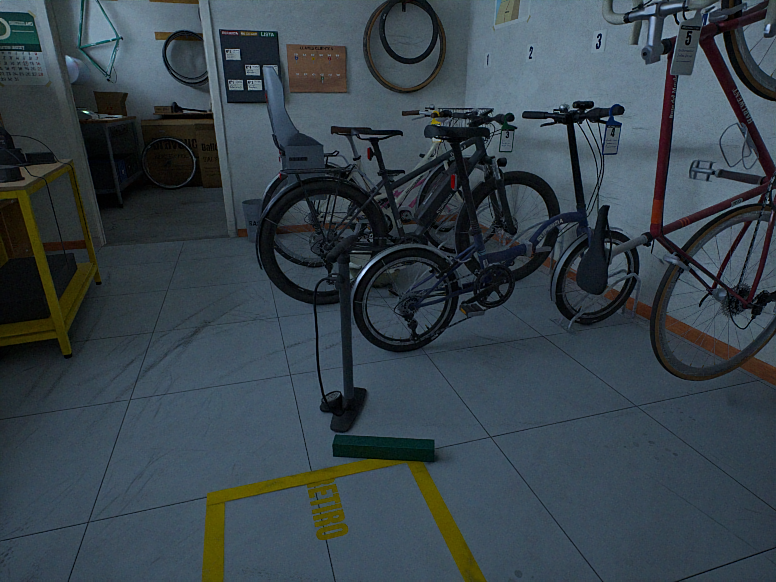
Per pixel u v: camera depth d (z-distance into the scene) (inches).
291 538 49.71
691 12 83.52
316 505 53.78
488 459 60.66
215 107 145.70
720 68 53.86
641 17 51.21
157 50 244.34
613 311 97.81
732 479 57.39
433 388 75.74
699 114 84.17
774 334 73.40
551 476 57.89
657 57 51.17
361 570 46.30
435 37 151.64
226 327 96.40
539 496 54.96
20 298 84.58
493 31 145.39
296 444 63.38
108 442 63.81
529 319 99.74
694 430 65.96
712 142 82.44
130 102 248.78
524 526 51.07
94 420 68.23
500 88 145.13
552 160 124.93
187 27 244.64
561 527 50.95
